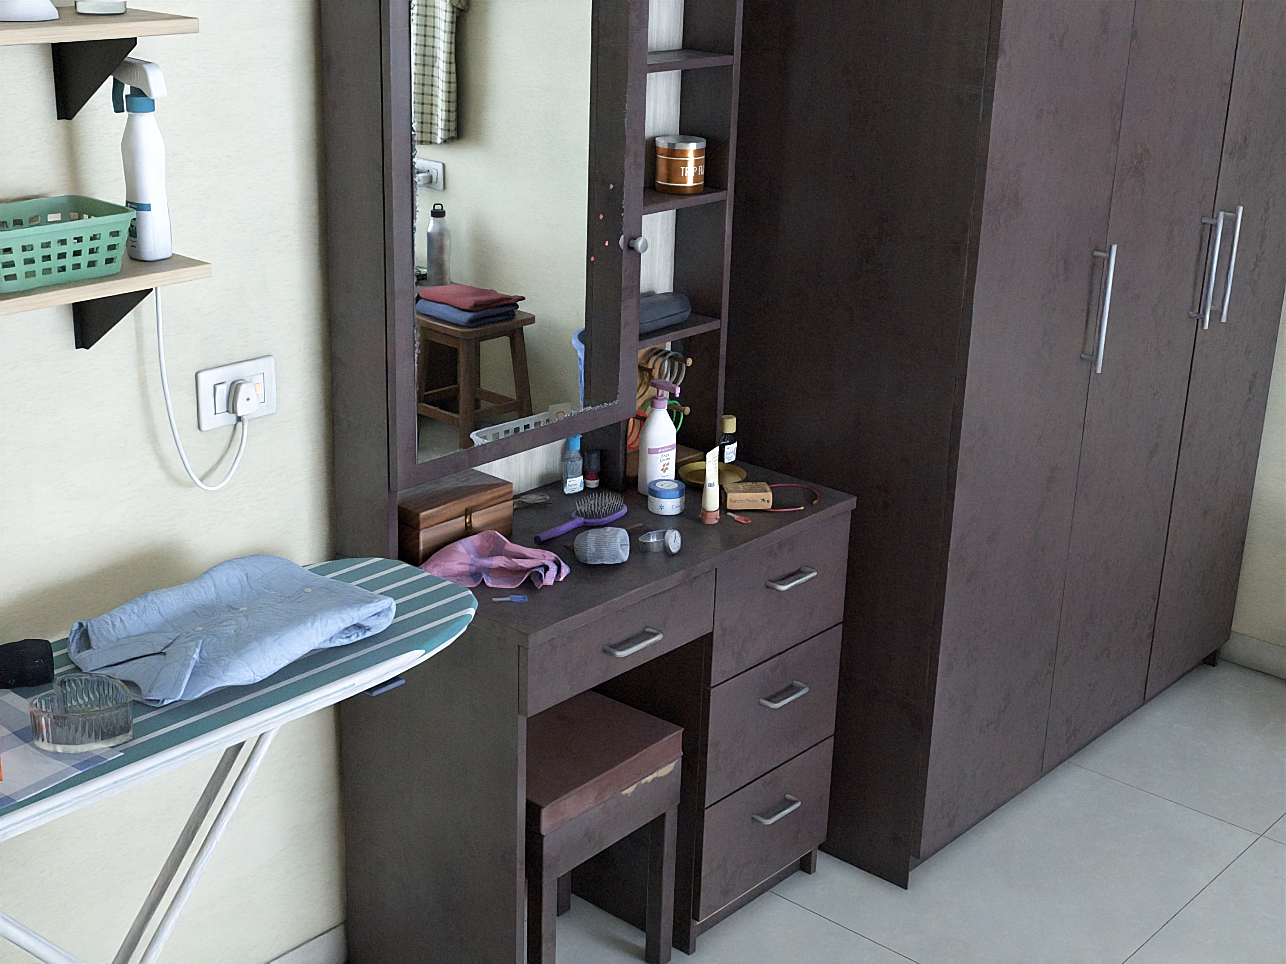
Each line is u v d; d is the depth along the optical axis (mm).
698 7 3021
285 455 2659
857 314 3056
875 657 3209
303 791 2862
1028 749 3498
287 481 2675
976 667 3236
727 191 3074
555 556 2686
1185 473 3749
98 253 2131
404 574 2536
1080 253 3140
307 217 2579
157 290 2369
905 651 3160
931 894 3281
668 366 3201
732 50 2995
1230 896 3305
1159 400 3558
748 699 2983
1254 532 4157
